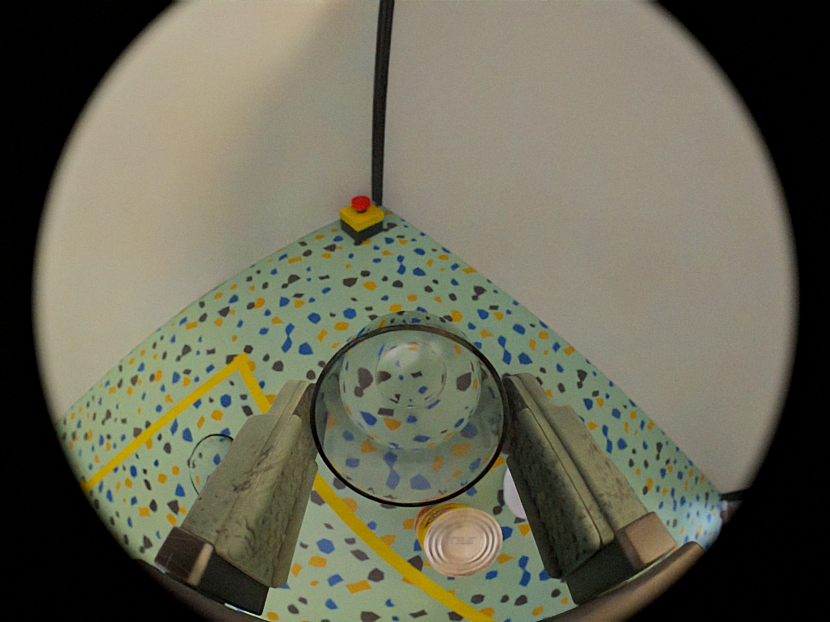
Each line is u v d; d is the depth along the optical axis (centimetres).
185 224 30.6
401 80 36.6
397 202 57.9
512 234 40.7
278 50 23.0
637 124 17.6
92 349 22.0
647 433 31.7
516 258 42.7
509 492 26.7
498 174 36.2
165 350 32.7
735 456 17.0
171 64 13.4
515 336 43.0
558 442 5.6
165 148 20.8
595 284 33.5
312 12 20.9
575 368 39.8
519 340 42.5
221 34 15.3
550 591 16.9
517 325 44.4
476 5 19.5
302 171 42.6
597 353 38.6
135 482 17.5
